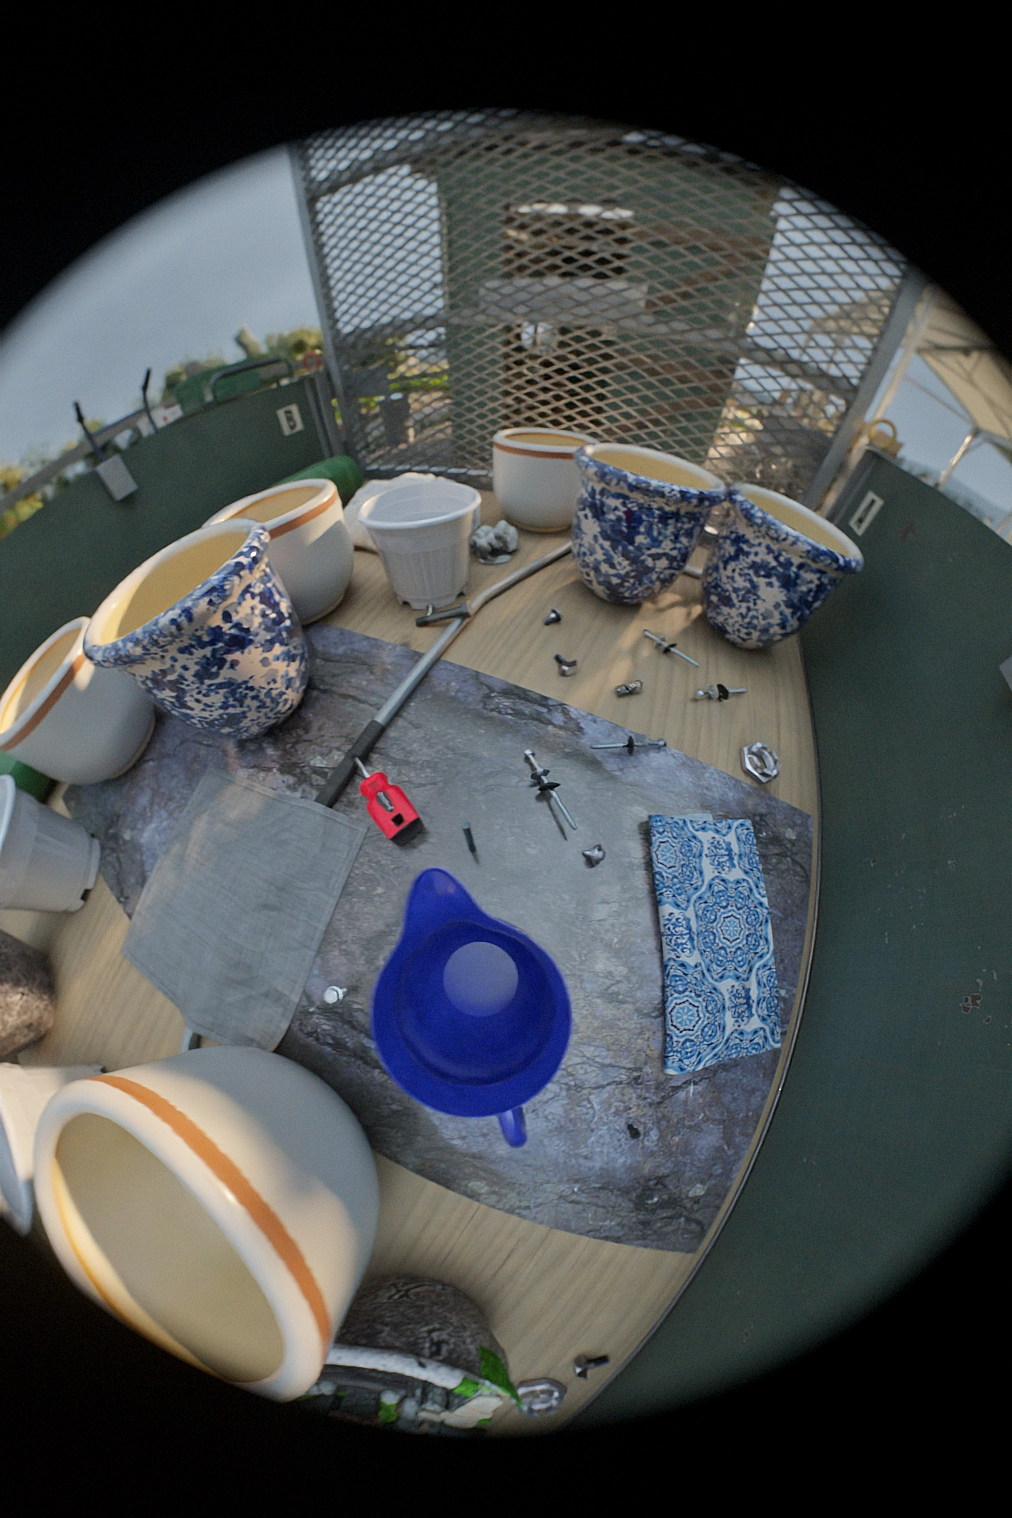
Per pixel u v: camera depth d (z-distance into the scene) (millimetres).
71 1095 56
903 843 170
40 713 179
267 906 245
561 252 1502
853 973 171
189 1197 94
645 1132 173
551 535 542
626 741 332
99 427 2689
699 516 284
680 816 293
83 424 508
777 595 293
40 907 185
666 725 343
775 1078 180
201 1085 99
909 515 184
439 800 304
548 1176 161
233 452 446
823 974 201
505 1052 177
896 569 215
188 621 170
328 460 563
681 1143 165
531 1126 181
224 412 375
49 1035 159
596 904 261
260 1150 85
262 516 366
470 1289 107
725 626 379
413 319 356
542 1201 150
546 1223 140
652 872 271
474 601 416
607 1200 147
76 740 224
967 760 125
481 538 473
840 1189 73
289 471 585
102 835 278
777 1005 208
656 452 326
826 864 255
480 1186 157
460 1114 108
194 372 1045
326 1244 65
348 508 491
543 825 293
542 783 311
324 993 226
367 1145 142
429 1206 148
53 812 218
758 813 293
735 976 224
